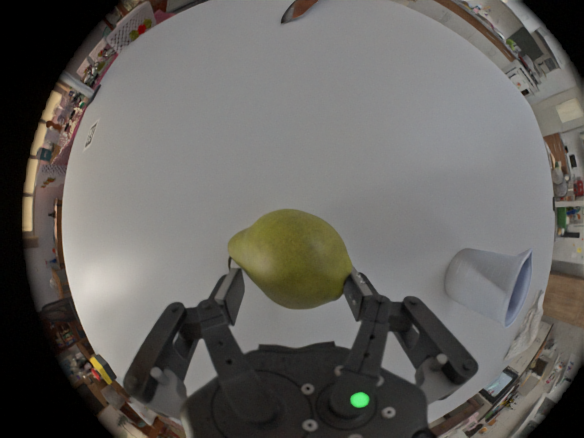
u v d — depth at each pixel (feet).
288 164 0.470
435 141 0.522
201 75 0.427
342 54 0.485
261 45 0.450
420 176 0.512
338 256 0.306
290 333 0.472
